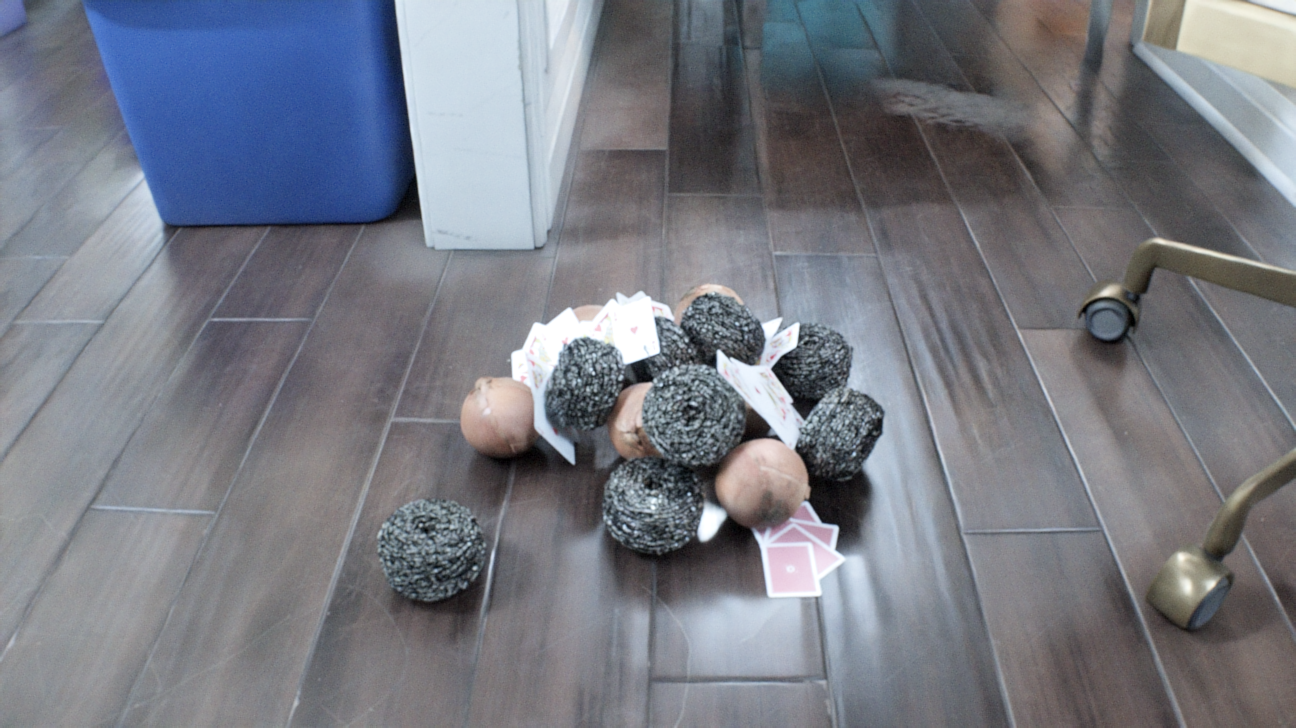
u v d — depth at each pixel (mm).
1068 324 1106
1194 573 730
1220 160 1481
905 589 799
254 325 1108
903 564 821
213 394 1006
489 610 783
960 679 726
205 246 1257
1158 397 998
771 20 1988
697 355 956
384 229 1285
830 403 876
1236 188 1401
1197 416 972
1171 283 1180
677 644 757
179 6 1107
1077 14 2088
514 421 888
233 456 928
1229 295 1159
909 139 1512
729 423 818
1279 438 942
